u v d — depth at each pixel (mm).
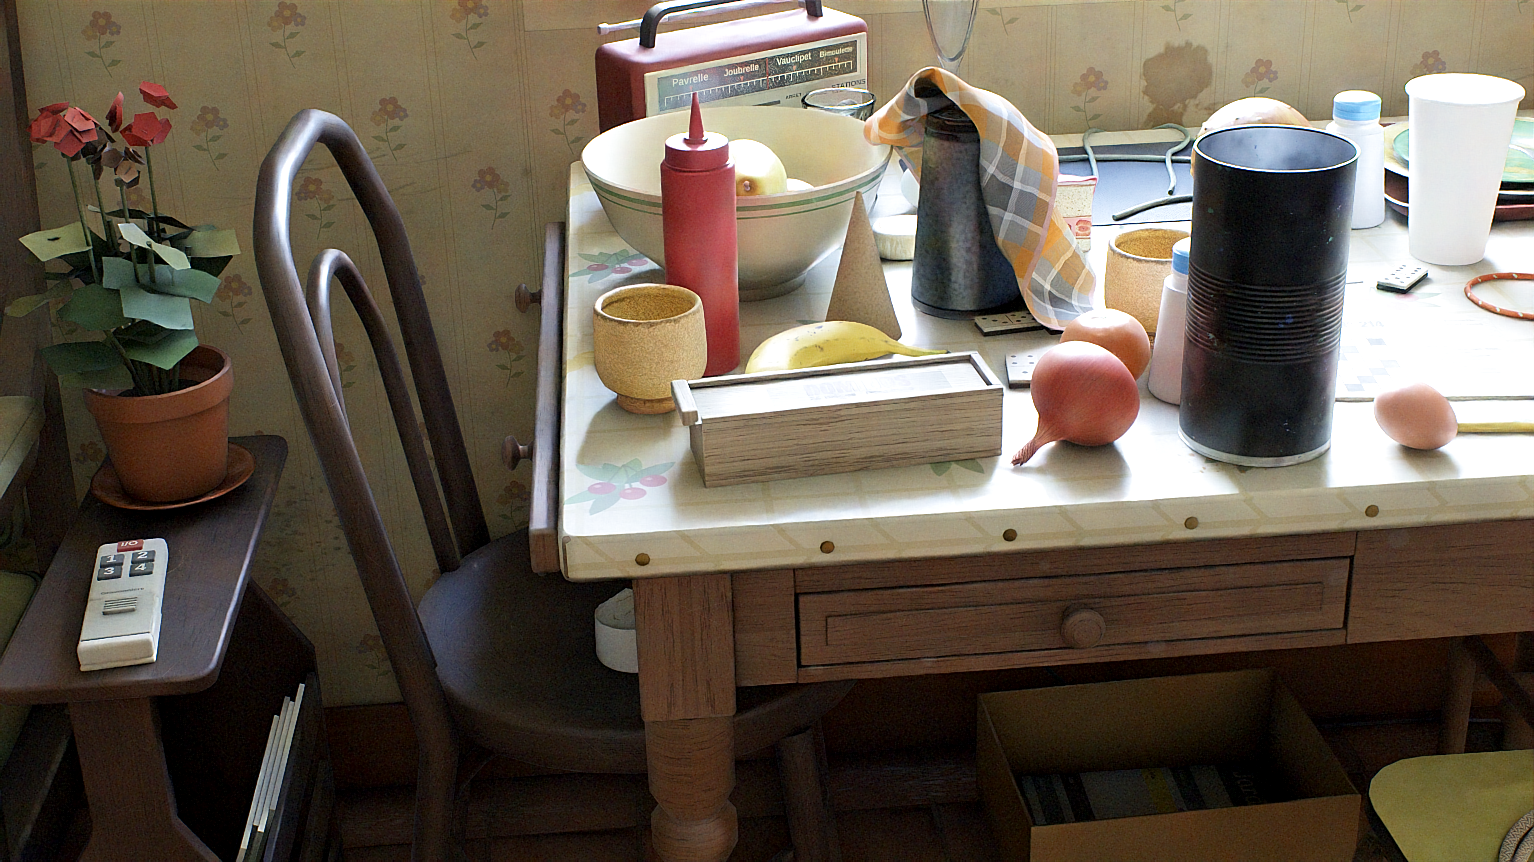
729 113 1716
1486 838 1418
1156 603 1357
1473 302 1552
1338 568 1361
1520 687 2048
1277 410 1288
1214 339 1286
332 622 2225
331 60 1970
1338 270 1264
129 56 1952
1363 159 1695
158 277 1639
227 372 1702
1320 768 2120
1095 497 1273
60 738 1804
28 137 1884
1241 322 1270
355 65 1974
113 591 1551
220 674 1927
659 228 1532
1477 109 1563
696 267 1430
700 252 1426
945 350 1469
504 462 1472
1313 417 1298
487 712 1614
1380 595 1373
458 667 1674
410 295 1814
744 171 1497
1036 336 1520
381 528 1519
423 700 1587
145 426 1664
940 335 1527
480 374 2119
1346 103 1688
